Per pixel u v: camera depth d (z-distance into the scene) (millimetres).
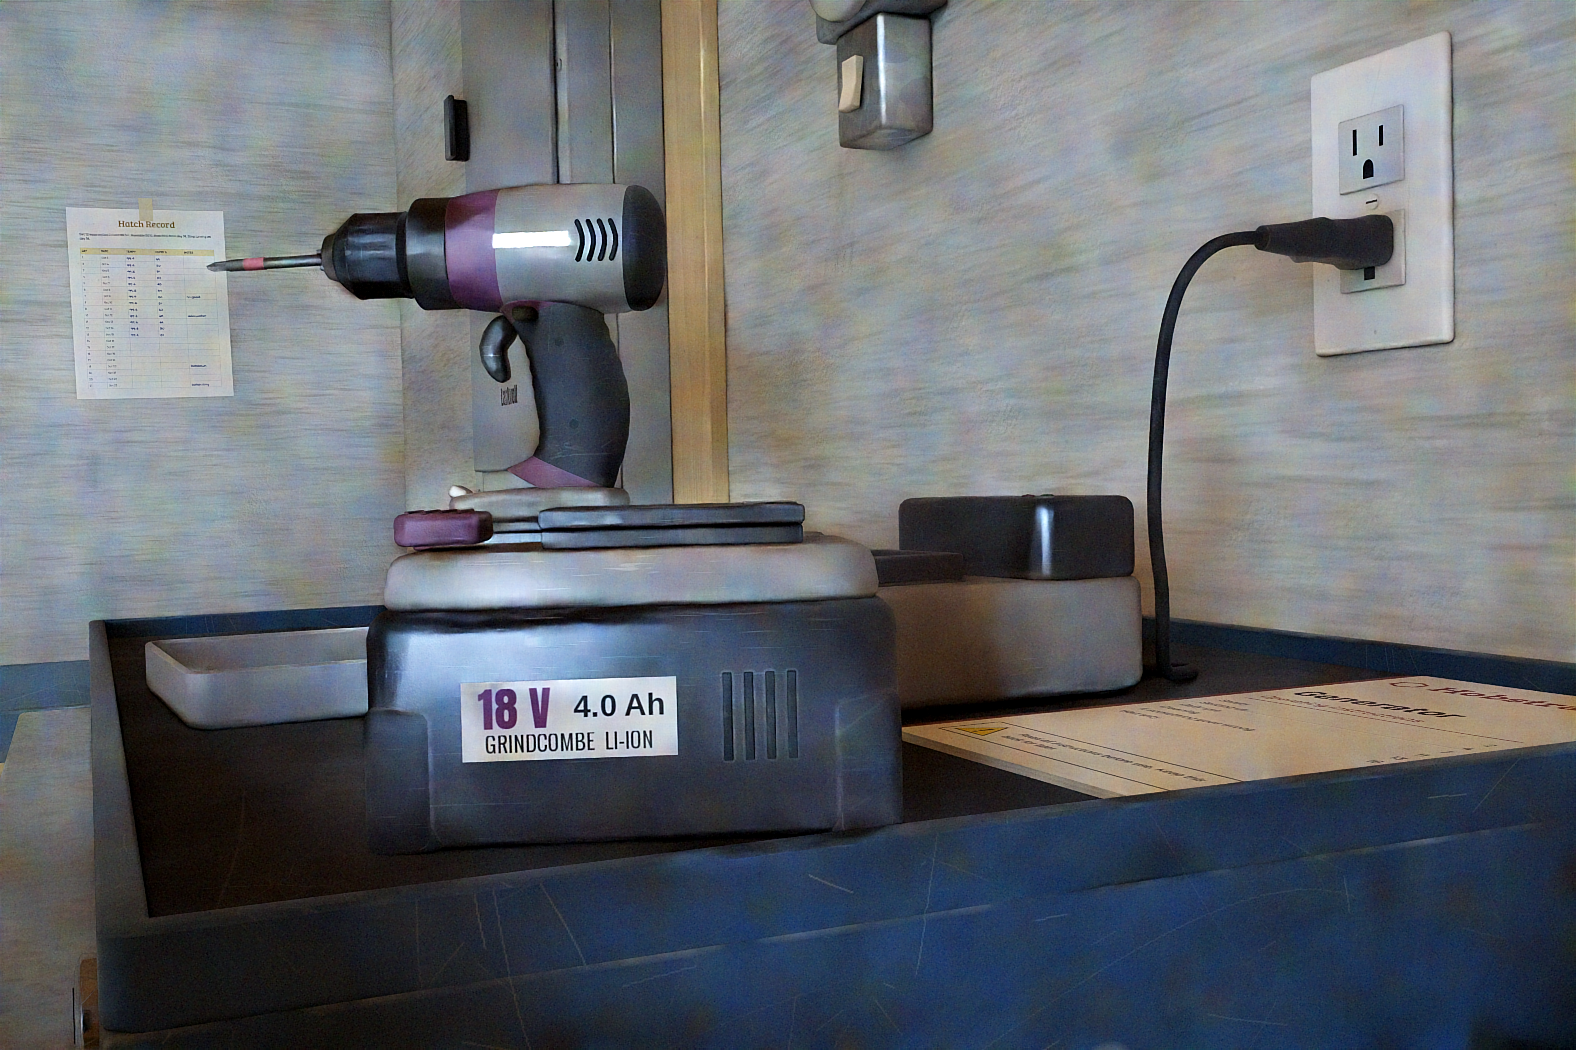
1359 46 624
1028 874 317
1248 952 340
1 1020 337
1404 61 596
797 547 351
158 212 2367
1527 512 558
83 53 2324
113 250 2342
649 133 1307
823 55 1068
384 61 2498
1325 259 601
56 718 789
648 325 1308
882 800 345
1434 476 596
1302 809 346
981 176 887
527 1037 276
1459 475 585
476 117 1533
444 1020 270
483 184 1516
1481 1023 368
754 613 345
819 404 1091
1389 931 356
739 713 344
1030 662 531
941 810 372
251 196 2420
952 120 914
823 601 349
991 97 875
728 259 1236
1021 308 853
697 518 356
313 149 2456
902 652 506
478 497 758
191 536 2391
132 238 2353
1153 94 744
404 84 2418
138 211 2356
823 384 1084
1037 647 532
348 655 666
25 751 690
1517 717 469
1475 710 485
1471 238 577
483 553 348
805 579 348
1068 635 538
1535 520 555
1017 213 854
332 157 2468
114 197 2343
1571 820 379
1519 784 372
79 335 2324
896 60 921
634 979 284
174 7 2373
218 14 2398
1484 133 570
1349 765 402
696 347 1261
